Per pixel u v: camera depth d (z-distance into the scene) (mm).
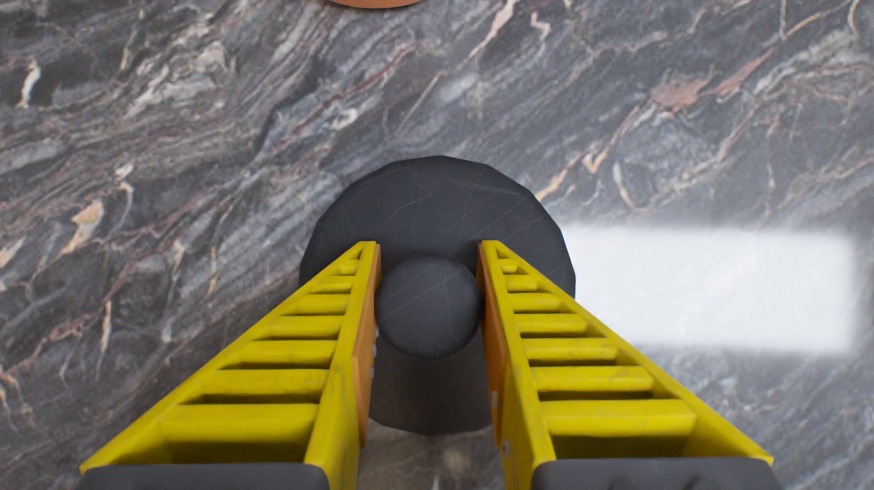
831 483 158
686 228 161
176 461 84
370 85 166
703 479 70
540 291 121
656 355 161
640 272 161
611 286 161
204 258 166
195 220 167
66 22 170
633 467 72
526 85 164
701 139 161
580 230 162
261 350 96
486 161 164
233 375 90
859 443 158
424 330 120
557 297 114
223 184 167
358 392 100
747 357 159
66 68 169
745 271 160
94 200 168
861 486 157
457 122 164
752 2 162
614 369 91
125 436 76
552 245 153
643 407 83
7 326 169
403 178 155
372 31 166
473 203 154
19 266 169
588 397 91
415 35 165
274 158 166
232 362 95
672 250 161
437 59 165
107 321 167
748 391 159
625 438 83
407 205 154
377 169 165
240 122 167
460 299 121
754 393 159
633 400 84
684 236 161
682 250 161
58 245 168
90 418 167
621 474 71
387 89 165
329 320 106
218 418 80
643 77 162
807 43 161
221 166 167
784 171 160
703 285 160
